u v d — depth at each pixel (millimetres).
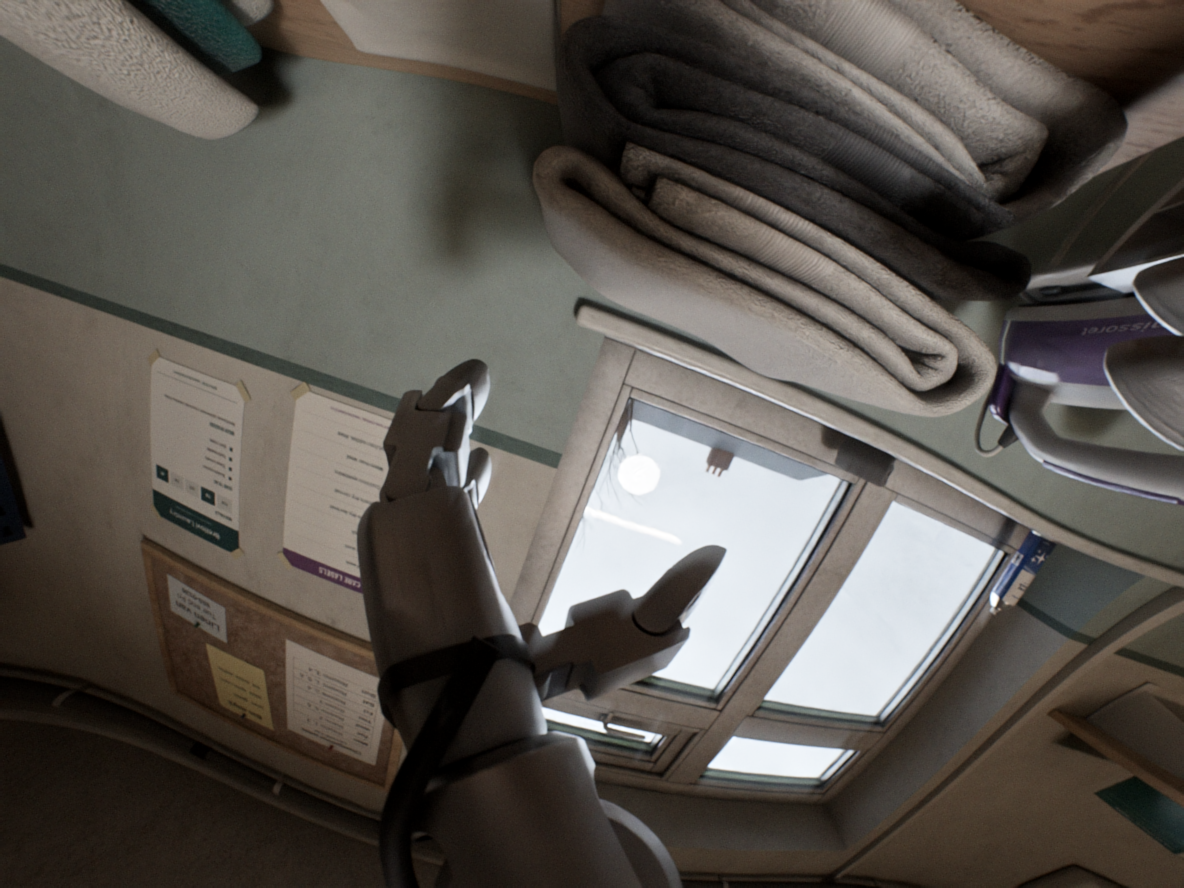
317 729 728
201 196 437
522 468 546
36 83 401
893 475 697
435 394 165
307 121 411
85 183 431
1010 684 699
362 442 540
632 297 333
